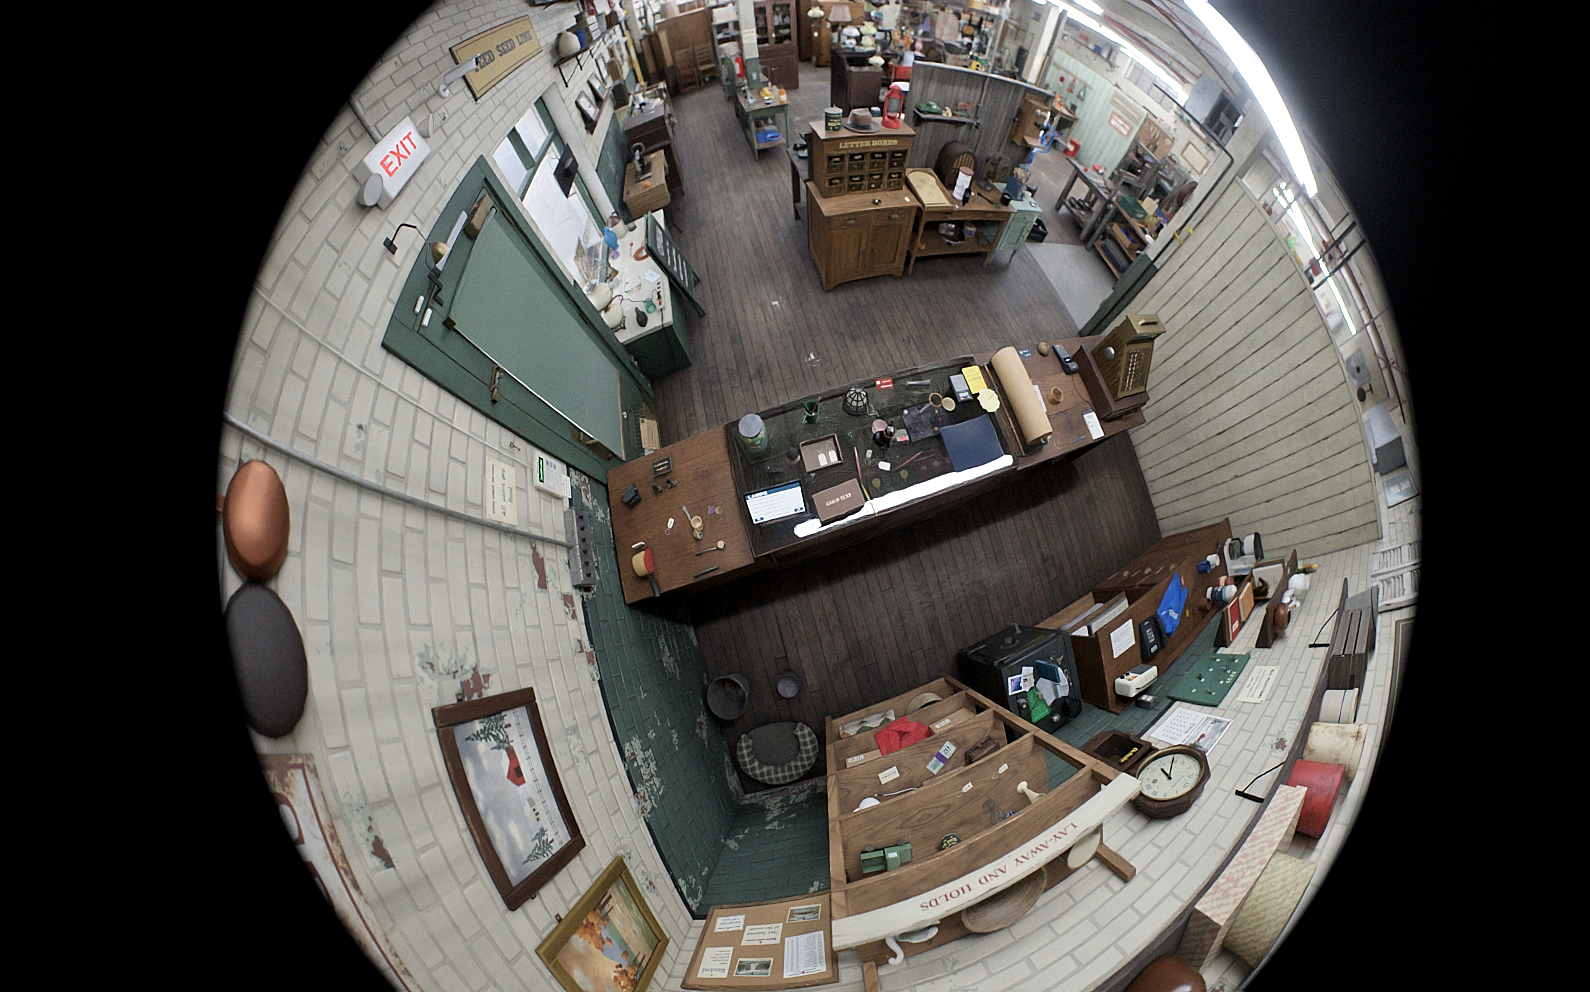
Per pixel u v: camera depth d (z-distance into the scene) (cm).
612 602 144.5
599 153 189.2
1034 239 313.0
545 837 56.2
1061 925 48.4
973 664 198.7
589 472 148.0
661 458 165.4
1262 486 122.0
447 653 51.8
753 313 286.8
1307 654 43.6
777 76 373.9
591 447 156.8
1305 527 81.4
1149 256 165.9
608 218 224.3
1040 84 241.7
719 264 300.5
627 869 77.6
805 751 209.5
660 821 113.4
